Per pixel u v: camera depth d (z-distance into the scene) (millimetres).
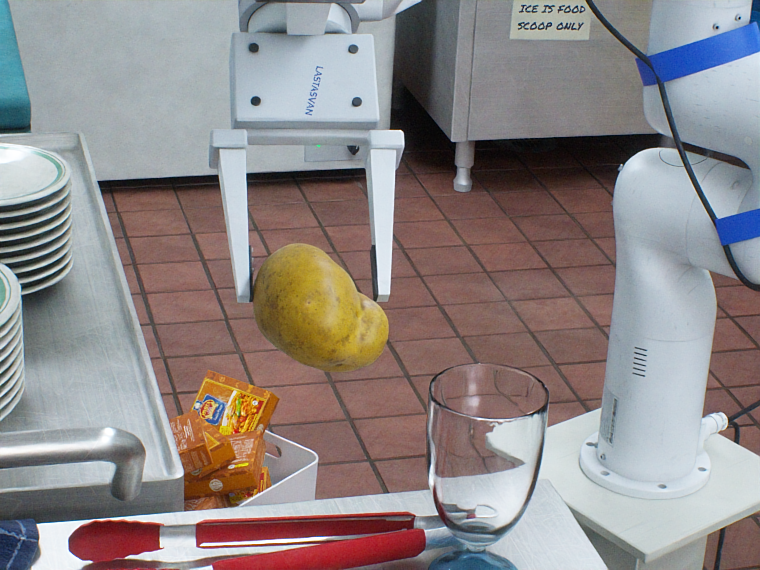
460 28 4170
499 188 4436
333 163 4372
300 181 4412
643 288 1577
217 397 2966
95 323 1762
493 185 4453
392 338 3636
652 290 1574
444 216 4256
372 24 4249
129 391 1636
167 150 4247
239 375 3454
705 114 1487
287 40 1083
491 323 3724
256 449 2831
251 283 1026
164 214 4175
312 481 2880
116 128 4192
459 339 3653
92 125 4173
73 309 1788
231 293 3794
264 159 4321
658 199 1542
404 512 1271
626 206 1562
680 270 1584
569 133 4356
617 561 1678
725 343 3691
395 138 1066
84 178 2114
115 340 1730
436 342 3629
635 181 1559
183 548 1257
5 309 1531
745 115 1465
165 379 3422
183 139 4246
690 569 1718
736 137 1480
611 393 1639
